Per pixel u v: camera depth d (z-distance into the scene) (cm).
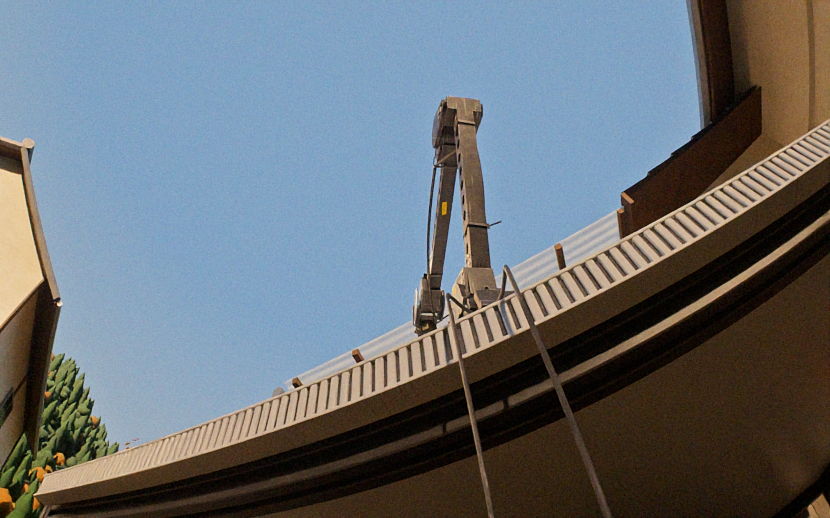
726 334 34.0
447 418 32.2
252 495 35.9
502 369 31.7
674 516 56.4
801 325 34.8
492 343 30.5
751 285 25.4
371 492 43.1
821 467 66.2
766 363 37.4
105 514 42.3
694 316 26.6
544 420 31.1
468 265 58.7
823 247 24.0
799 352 37.4
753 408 42.0
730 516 64.1
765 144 229.5
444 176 83.5
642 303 30.1
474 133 67.6
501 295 35.9
